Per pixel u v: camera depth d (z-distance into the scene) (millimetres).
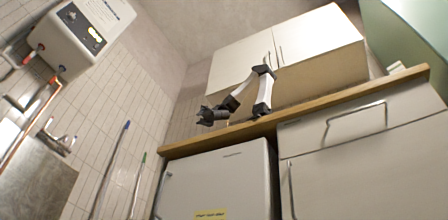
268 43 1712
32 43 1120
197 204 792
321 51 1349
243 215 680
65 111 1301
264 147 826
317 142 726
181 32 2611
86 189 1265
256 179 749
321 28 1511
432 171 474
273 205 713
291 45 1548
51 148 1147
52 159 1128
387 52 1225
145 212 1597
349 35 1316
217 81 1698
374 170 567
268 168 780
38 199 978
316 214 573
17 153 956
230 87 1580
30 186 964
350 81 1459
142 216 1576
